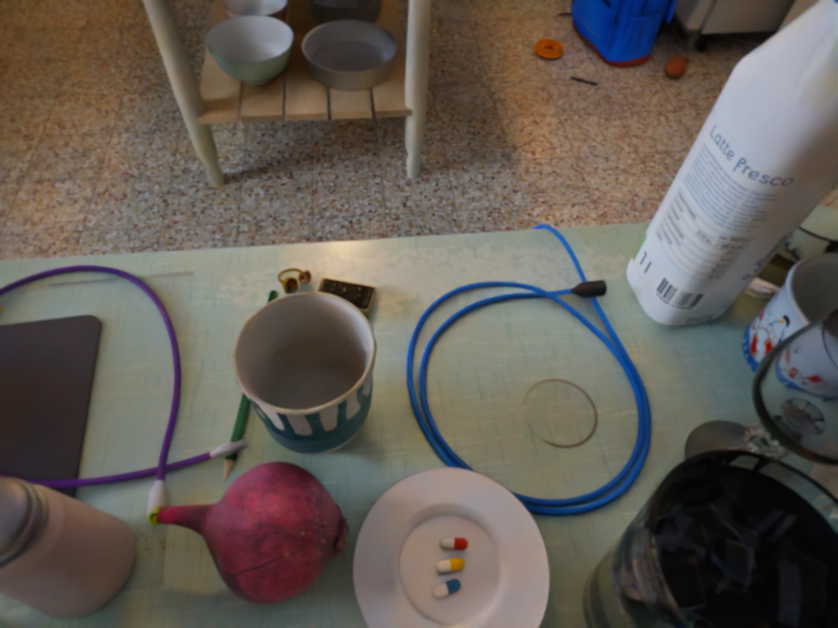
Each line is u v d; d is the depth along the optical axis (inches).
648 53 78.67
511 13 86.81
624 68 79.30
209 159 59.37
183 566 13.48
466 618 12.82
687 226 15.30
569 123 71.85
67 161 64.61
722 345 17.59
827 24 11.23
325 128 69.64
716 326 18.00
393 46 60.11
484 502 14.02
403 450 15.29
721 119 13.52
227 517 11.69
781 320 15.29
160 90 72.77
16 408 15.47
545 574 13.09
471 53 80.20
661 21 75.79
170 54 49.74
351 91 58.44
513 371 16.81
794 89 11.71
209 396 16.01
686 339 17.67
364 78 57.51
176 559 13.56
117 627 12.73
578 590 13.47
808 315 17.46
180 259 18.80
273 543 11.34
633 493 14.84
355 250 19.30
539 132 70.63
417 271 18.86
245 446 14.53
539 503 14.46
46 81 72.91
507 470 15.07
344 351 14.79
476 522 13.96
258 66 54.53
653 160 68.28
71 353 16.49
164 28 47.94
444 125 70.79
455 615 12.85
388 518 13.71
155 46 78.35
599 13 75.42
